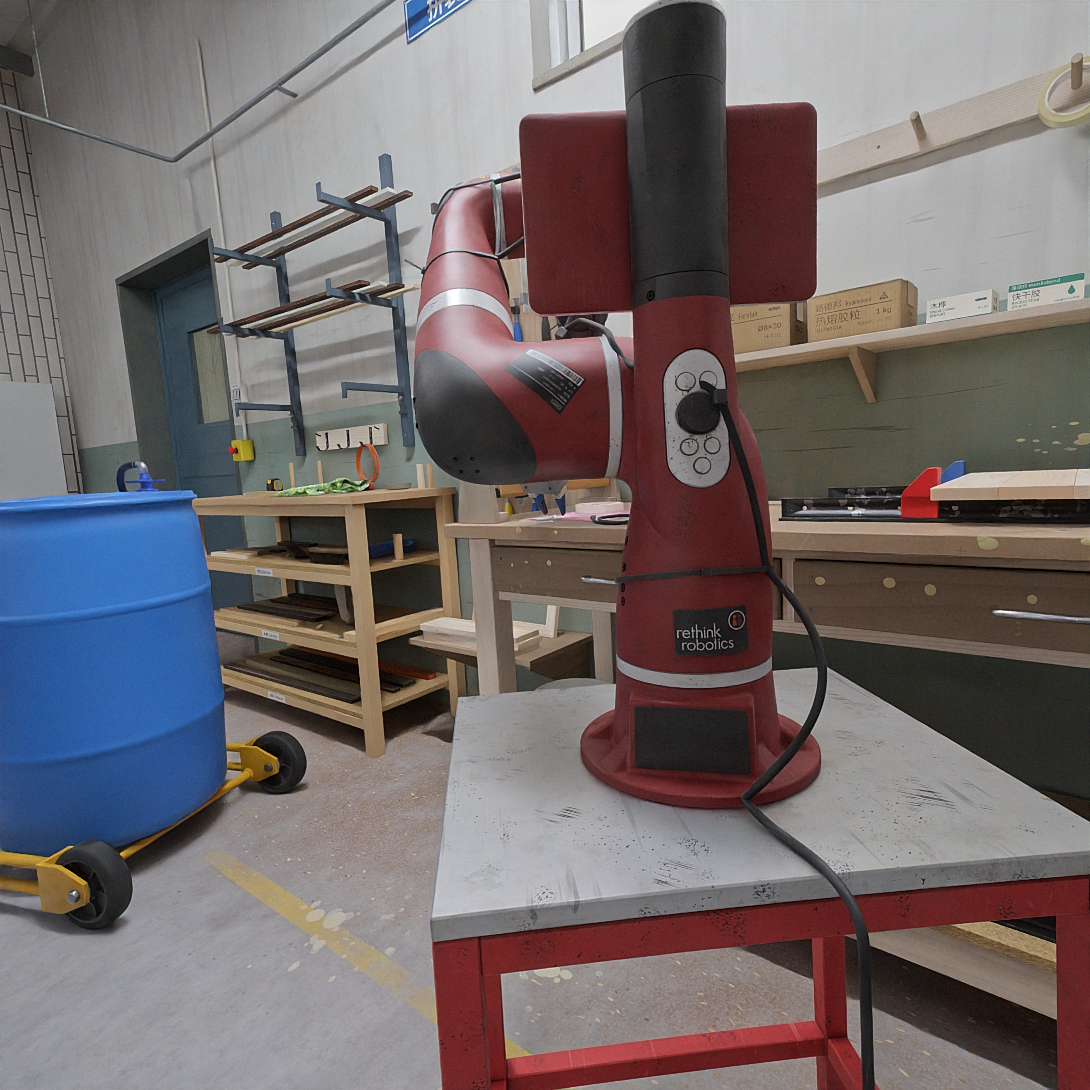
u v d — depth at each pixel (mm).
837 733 623
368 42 2397
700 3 519
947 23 1363
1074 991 459
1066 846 441
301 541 3085
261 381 3126
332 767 2122
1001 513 1001
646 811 505
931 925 432
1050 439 1336
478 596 1543
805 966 1211
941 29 1370
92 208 4025
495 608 1524
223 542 3976
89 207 4049
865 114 1467
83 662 1507
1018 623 905
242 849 1693
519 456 594
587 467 617
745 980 1186
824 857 438
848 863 431
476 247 757
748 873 426
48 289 4558
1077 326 1292
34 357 4504
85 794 1532
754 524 551
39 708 1491
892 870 424
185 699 1667
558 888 421
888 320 1336
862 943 386
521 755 612
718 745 525
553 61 2039
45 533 1472
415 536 2577
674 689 537
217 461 3885
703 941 419
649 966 1227
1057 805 488
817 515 1164
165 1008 1209
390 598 2723
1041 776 1416
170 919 1447
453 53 2162
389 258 2428
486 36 2072
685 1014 1122
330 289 2221
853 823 476
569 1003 1156
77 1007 1230
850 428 1557
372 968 1264
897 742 599
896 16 1414
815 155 575
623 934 414
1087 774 1368
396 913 1412
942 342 1412
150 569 1593
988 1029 1074
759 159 568
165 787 1630
